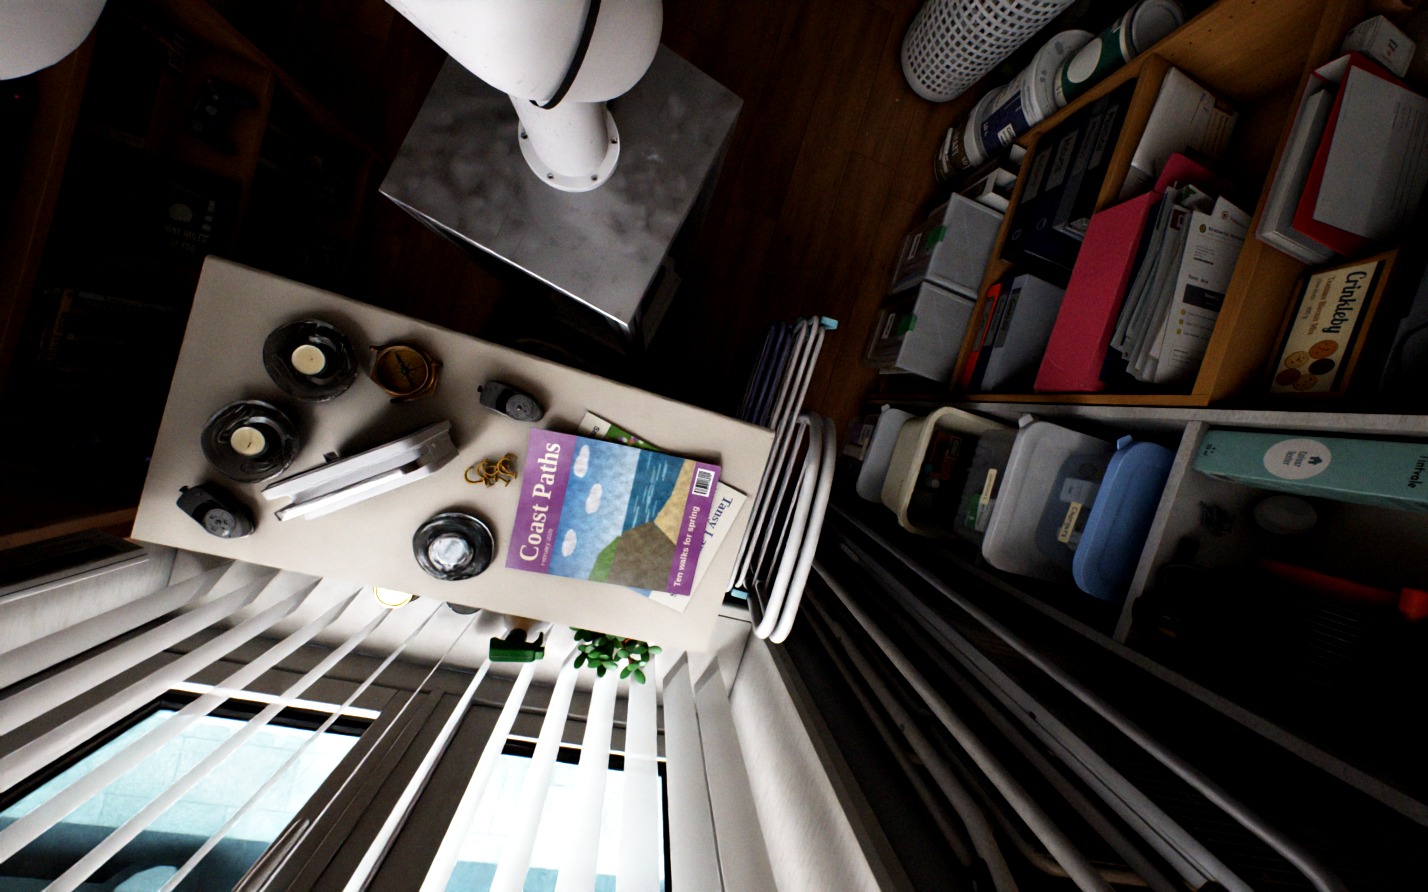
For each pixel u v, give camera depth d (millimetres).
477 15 216
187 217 929
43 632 696
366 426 595
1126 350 812
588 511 649
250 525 574
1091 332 863
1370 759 499
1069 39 1225
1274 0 794
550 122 453
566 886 547
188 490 546
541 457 621
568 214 579
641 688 929
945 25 1369
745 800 700
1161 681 856
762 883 585
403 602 840
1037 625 1007
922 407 1362
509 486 633
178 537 569
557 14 234
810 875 622
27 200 666
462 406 613
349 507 600
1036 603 828
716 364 1594
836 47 1568
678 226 605
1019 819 579
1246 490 695
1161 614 645
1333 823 544
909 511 1285
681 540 676
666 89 586
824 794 644
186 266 948
